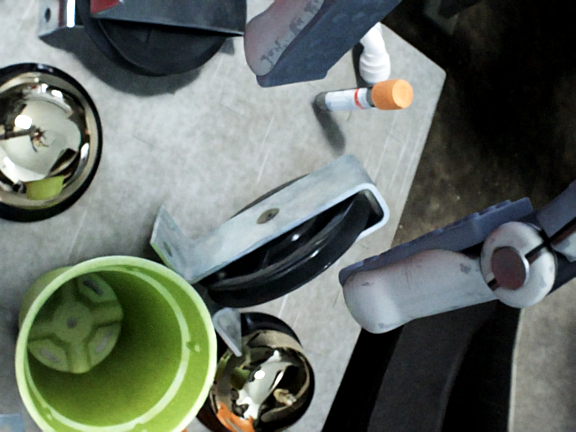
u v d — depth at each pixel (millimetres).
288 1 108
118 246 355
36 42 319
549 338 441
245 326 389
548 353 433
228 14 347
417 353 670
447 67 1176
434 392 625
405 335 692
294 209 334
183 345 307
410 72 459
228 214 390
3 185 283
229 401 360
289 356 371
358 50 433
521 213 93
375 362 1135
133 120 354
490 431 407
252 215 359
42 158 283
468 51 1206
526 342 439
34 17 317
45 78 293
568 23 1406
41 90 284
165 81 362
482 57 1230
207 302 387
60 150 288
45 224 332
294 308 421
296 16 107
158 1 311
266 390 360
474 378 587
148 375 321
